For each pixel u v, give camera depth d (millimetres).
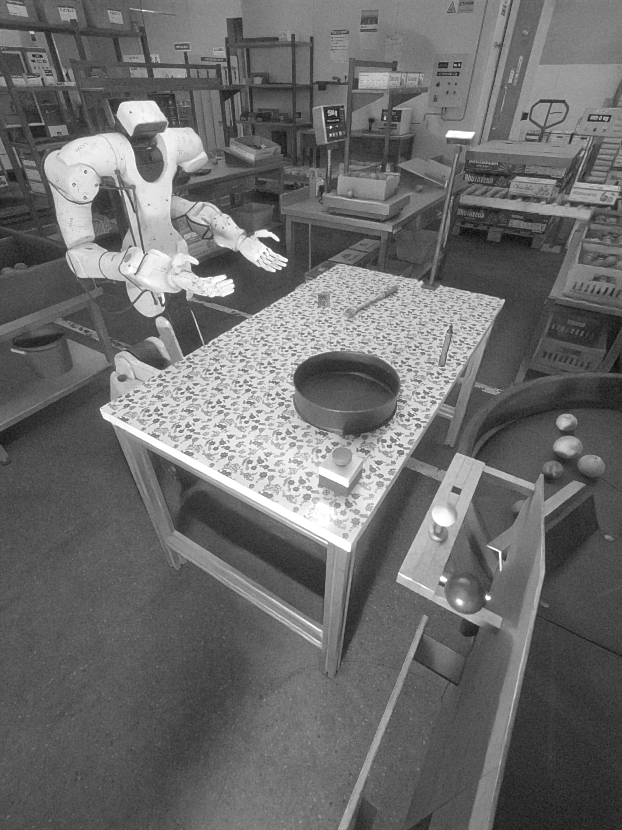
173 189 2975
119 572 1512
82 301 1941
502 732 283
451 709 535
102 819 1008
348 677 1249
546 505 677
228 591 1457
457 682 555
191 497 1784
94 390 2392
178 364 1192
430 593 462
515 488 590
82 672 1257
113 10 3722
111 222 4661
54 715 1172
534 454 1066
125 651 1304
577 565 664
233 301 3352
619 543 724
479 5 4144
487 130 4970
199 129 6644
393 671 1262
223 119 4002
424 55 4590
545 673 502
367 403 1051
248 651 1305
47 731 1144
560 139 6412
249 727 1152
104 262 1200
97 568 1524
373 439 947
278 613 1179
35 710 1182
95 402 2303
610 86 6256
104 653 1299
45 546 1595
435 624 1371
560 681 495
